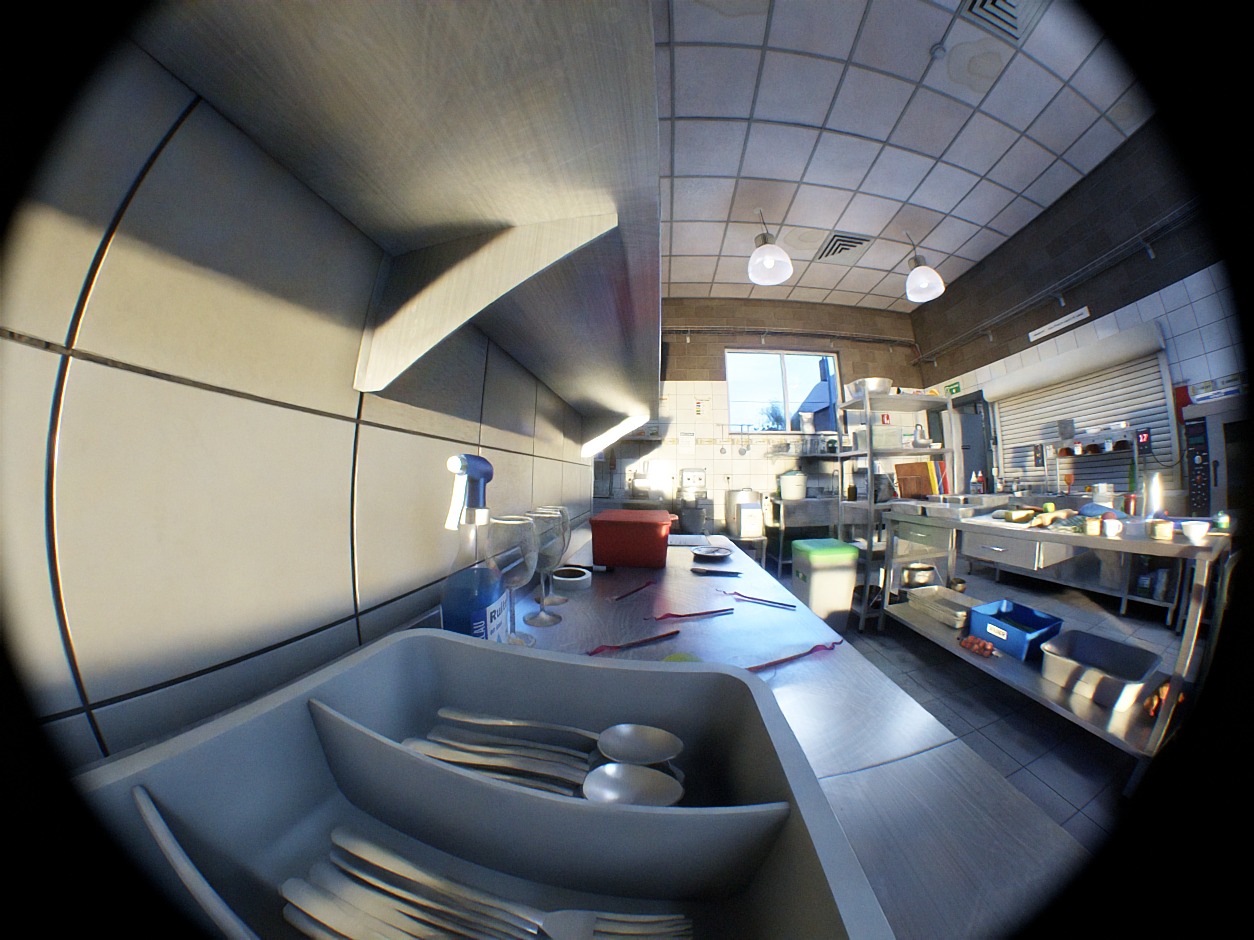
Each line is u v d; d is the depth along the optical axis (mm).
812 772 104
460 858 102
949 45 601
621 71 130
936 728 165
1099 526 413
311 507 221
